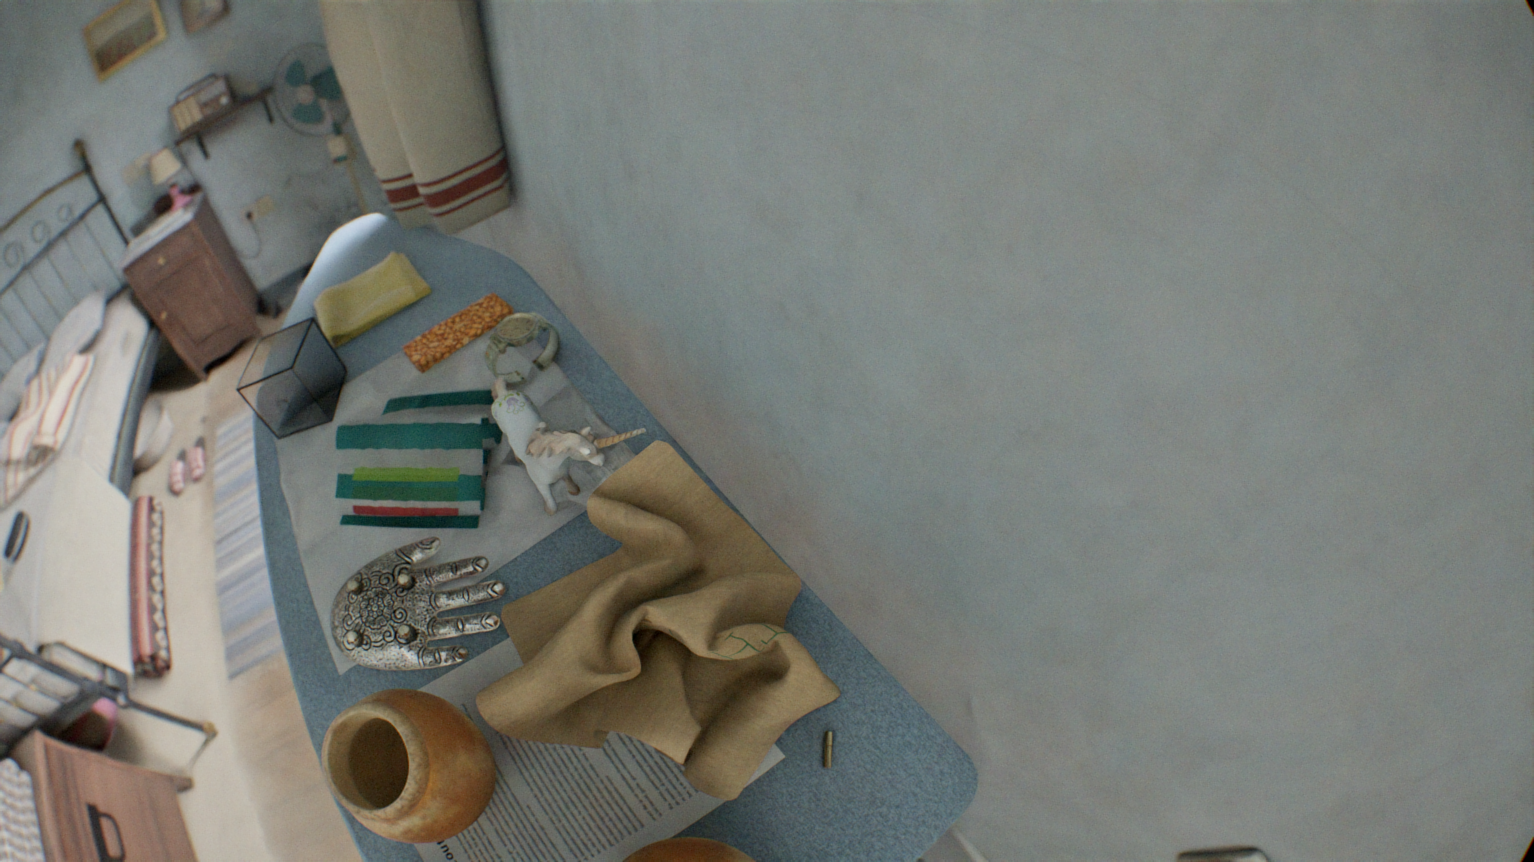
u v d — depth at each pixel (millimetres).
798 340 327
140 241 1124
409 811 162
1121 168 122
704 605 266
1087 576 211
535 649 310
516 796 250
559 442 297
